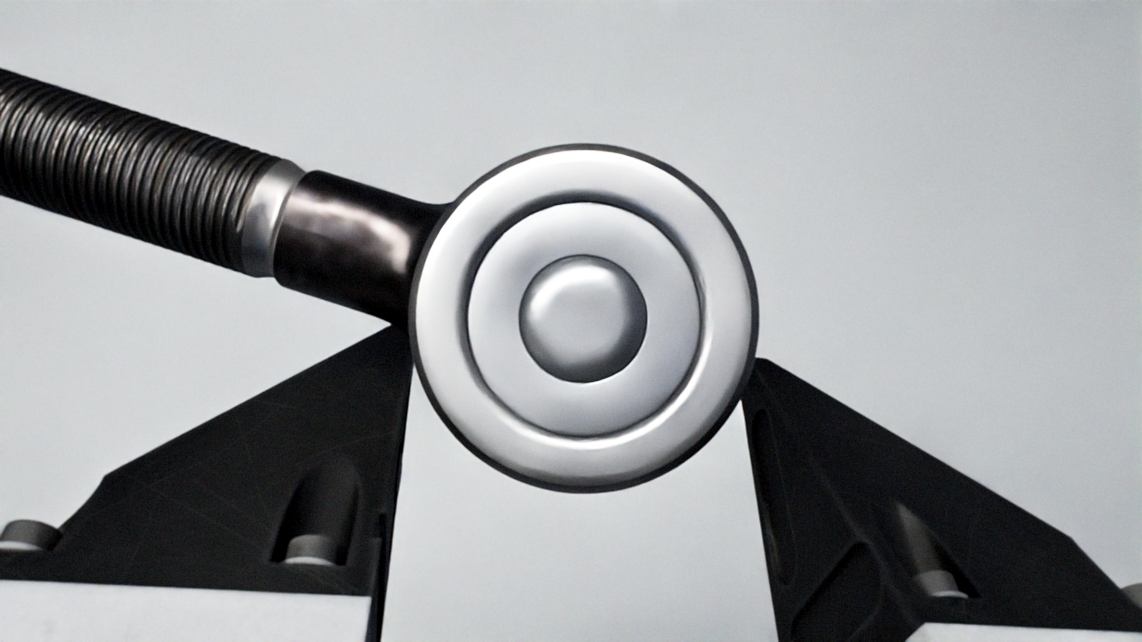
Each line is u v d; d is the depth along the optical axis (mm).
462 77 442
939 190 410
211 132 429
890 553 101
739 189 411
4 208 410
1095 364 371
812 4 462
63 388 370
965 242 397
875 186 411
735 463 353
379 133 427
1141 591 101
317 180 114
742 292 102
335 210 112
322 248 111
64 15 463
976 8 460
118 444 359
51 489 351
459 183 414
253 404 110
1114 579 332
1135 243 396
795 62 445
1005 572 101
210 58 449
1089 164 416
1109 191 409
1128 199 407
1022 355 373
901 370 370
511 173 103
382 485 98
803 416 130
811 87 437
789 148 421
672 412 103
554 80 441
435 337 104
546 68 444
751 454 141
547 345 103
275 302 387
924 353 374
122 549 82
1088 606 97
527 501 347
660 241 104
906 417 361
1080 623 94
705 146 422
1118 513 343
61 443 360
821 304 384
